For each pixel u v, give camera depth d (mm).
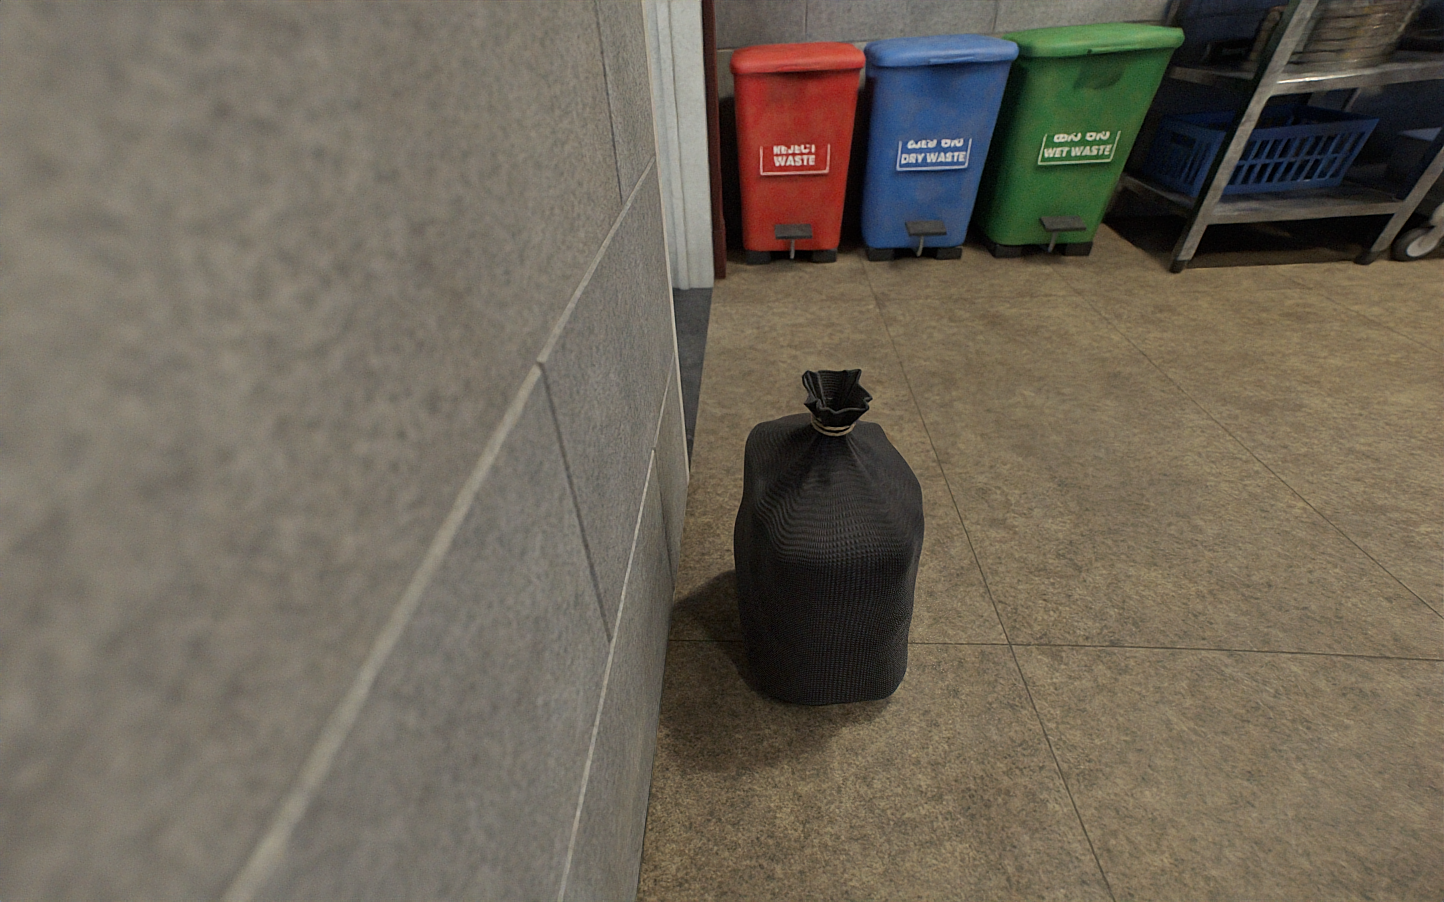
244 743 160
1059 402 1375
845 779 750
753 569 724
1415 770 748
